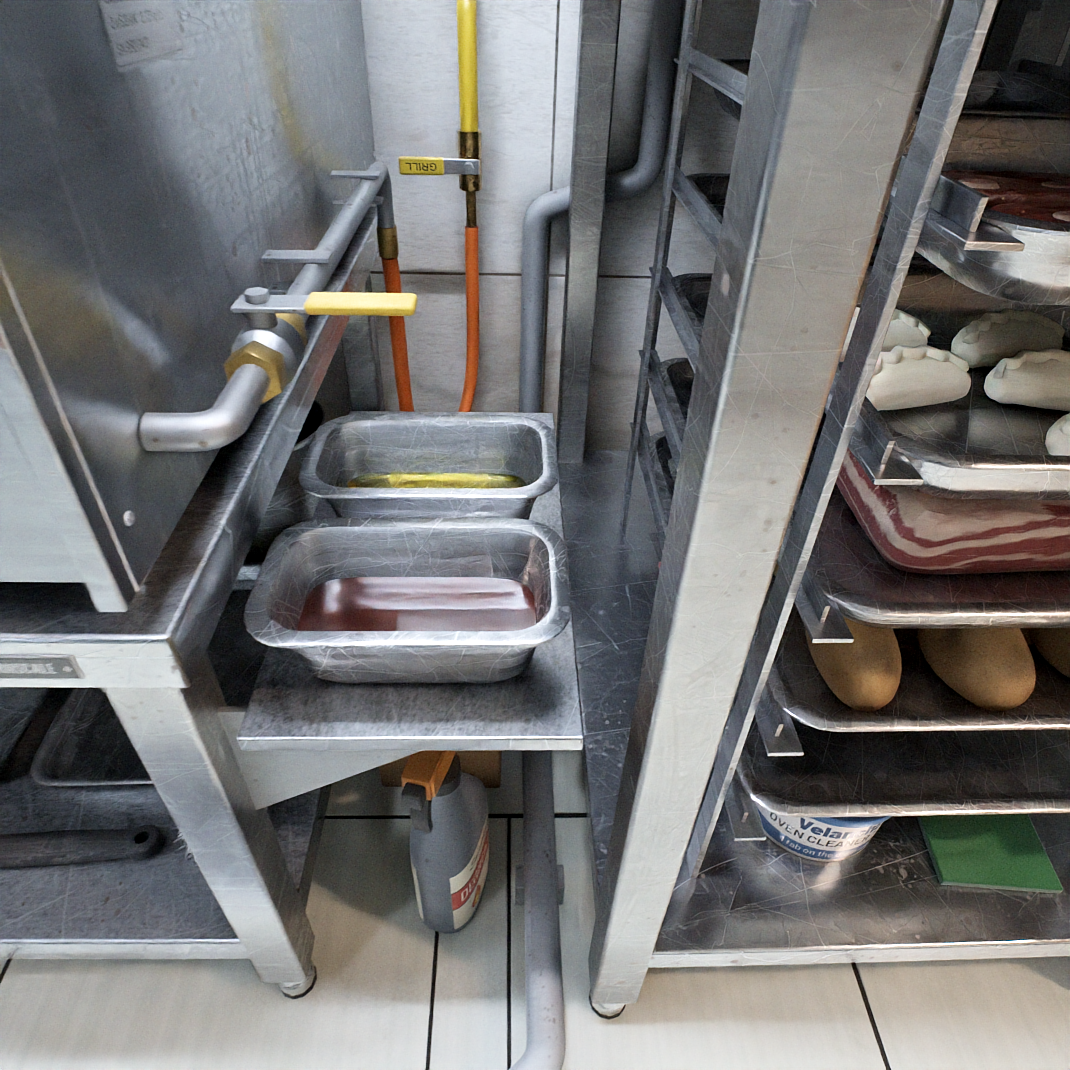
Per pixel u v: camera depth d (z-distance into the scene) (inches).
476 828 25.37
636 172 34.77
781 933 22.34
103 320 10.90
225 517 15.52
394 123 34.27
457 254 38.18
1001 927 22.59
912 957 22.58
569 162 35.52
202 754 16.27
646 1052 24.80
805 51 7.51
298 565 17.39
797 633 22.34
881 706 19.12
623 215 37.15
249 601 15.50
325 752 18.00
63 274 9.90
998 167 18.43
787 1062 24.65
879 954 22.33
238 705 29.44
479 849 26.31
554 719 16.45
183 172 13.47
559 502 22.92
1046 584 18.45
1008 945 22.29
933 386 16.73
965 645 19.63
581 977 26.61
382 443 21.93
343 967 26.65
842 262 8.91
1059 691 20.78
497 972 26.67
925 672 21.23
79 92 10.15
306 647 14.63
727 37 32.41
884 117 7.92
